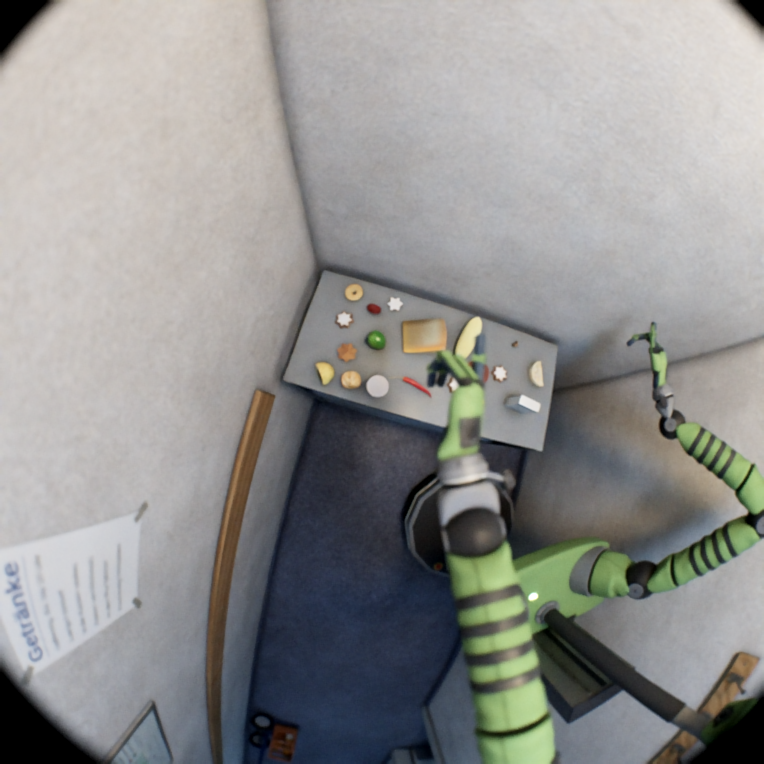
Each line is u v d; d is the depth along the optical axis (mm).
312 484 1585
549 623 539
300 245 737
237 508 705
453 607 1487
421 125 375
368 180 532
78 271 159
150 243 248
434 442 1713
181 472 428
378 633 1398
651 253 432
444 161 439
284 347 877
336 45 248
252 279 542
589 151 310
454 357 402
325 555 1497
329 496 1581
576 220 457
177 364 373
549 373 947
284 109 375
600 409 1173
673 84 131
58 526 141
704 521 456
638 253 452
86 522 189
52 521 134
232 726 635
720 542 285
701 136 166
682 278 438
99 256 180
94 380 211
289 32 222
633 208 363
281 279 692
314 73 300
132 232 214
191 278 351
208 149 269
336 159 488
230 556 685
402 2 173
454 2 161
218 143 281
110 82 87
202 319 412
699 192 248
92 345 201
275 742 816
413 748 1048
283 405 1036
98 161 129
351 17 201
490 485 318
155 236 251
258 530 1027
